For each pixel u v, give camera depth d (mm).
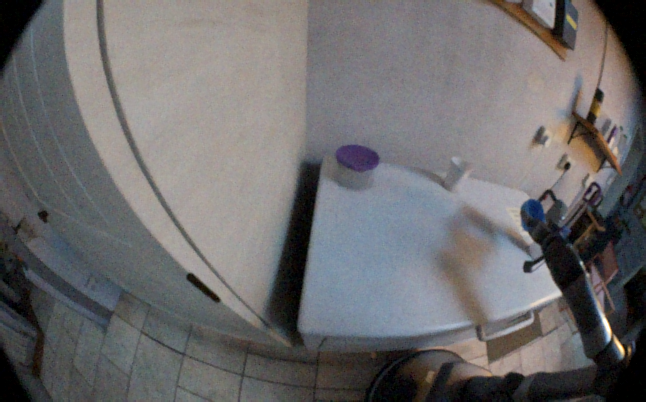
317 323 312
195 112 116
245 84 182
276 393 730
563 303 817
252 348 902
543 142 468
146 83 64
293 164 536
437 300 336
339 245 429
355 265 396
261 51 196
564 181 588
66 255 498
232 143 183
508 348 750
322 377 813
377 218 487
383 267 393
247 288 260
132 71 52
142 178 81
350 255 412
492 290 335
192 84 103
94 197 74
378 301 342
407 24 376
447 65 443
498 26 264
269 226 360
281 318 540
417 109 584
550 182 634
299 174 666
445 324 298
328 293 353
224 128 162
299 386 772
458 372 418
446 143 655
